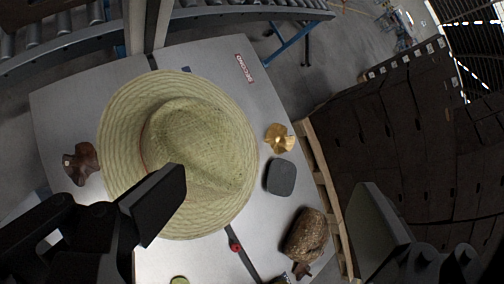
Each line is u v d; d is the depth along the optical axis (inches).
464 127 17.95
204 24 23.15
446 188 18.12
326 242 13.93
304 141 61.72
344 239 51.99
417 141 26.93
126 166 11.97
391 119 33.07
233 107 17.35
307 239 14.03
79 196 10.68
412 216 27.49
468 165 12.33
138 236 2.03
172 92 14.94
